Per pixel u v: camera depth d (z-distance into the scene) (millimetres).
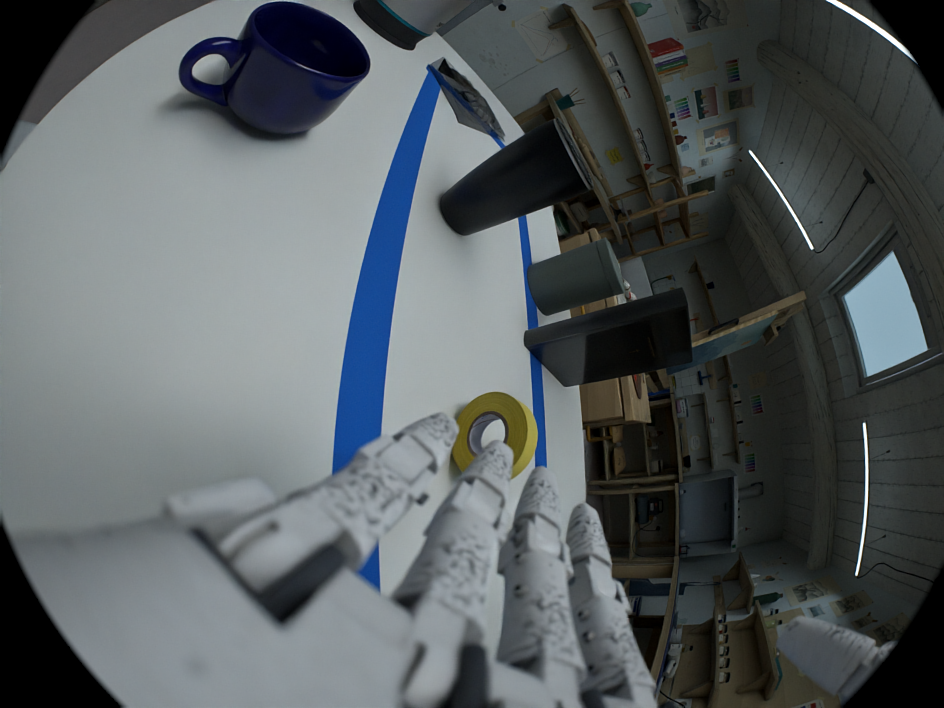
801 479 1404
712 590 1268
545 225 689
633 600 1137
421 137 341
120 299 78
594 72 1278
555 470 431
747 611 825
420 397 251
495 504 65
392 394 227
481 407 265
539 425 418
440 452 68
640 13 768
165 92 80
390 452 56
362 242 234
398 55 340
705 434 2369
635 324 351
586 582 53
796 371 1621
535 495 80
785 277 1539
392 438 61
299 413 162
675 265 2990
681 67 979
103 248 66
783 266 1559
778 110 987
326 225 206
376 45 297
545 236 663
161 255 101
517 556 52
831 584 513
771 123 1138
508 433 235
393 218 270
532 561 51
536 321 492
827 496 938
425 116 362
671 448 2513
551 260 489
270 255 164
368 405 206
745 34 661
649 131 1634
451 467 259
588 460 2628
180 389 104
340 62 167
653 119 1529
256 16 77
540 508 73
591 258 437
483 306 368
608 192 2259
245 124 146
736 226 2293
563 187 267
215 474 108
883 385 635
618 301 744
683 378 2655
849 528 648
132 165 75
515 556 53
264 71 102
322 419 174
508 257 463
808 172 986
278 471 140
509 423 239
